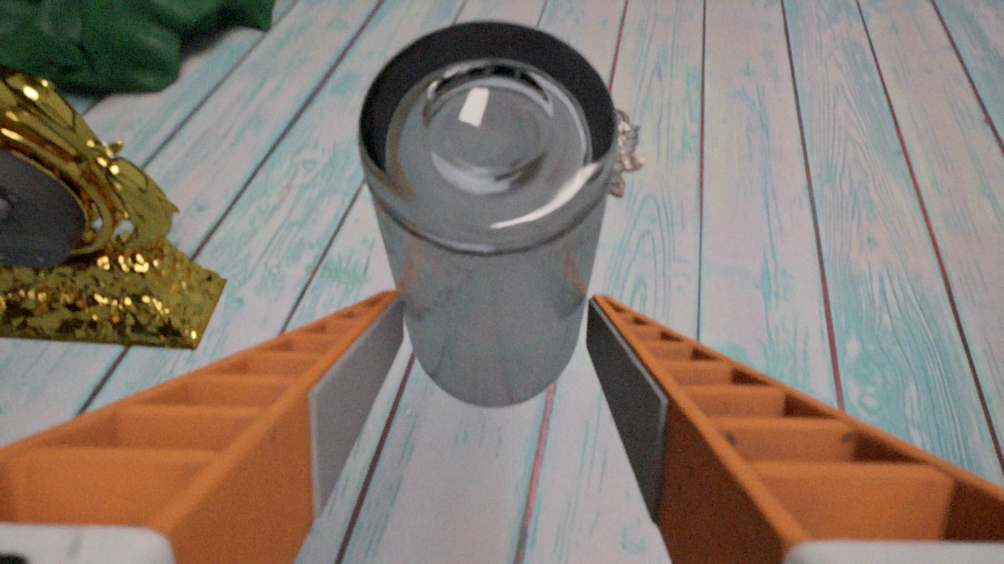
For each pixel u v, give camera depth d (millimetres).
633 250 362
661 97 463
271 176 393
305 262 348
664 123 442
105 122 422
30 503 58
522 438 284
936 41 530
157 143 410
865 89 479
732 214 384
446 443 282
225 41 493
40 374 298
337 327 114
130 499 58
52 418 283
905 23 548
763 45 516
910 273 358
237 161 401
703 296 342
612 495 269
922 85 485
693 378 93
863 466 60
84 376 298
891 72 496
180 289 303
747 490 54
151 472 58
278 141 415
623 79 477
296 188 387
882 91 478
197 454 59
